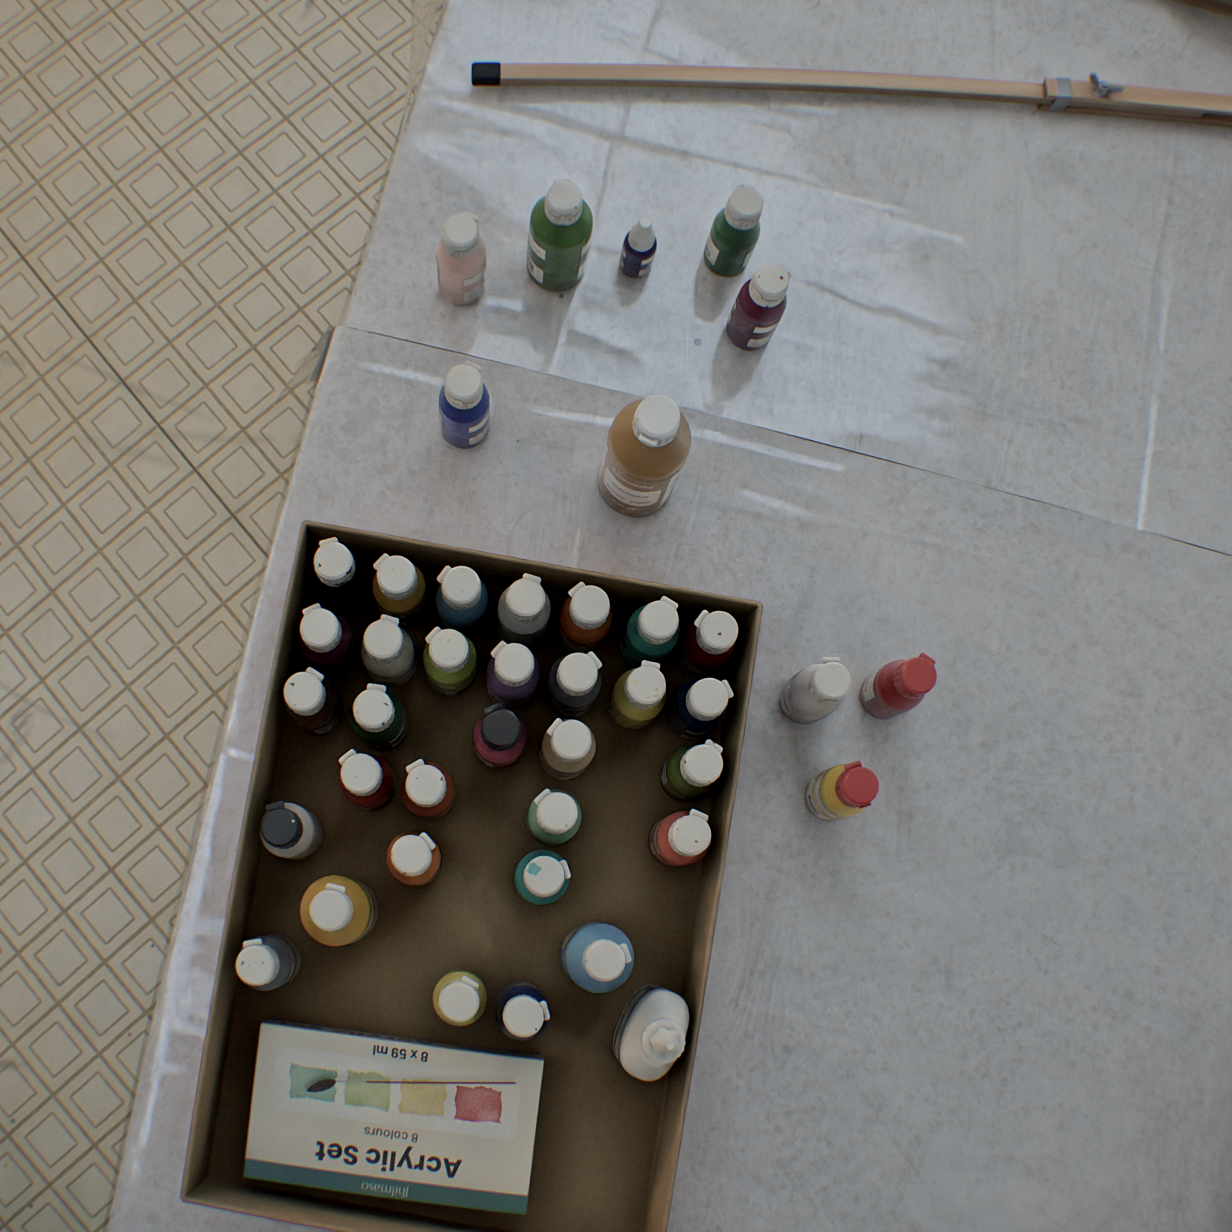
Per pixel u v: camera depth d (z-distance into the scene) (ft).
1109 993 3.478
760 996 3.398
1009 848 3.517
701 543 3.572
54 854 5.613
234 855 3.335
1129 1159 3.411
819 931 3.437
